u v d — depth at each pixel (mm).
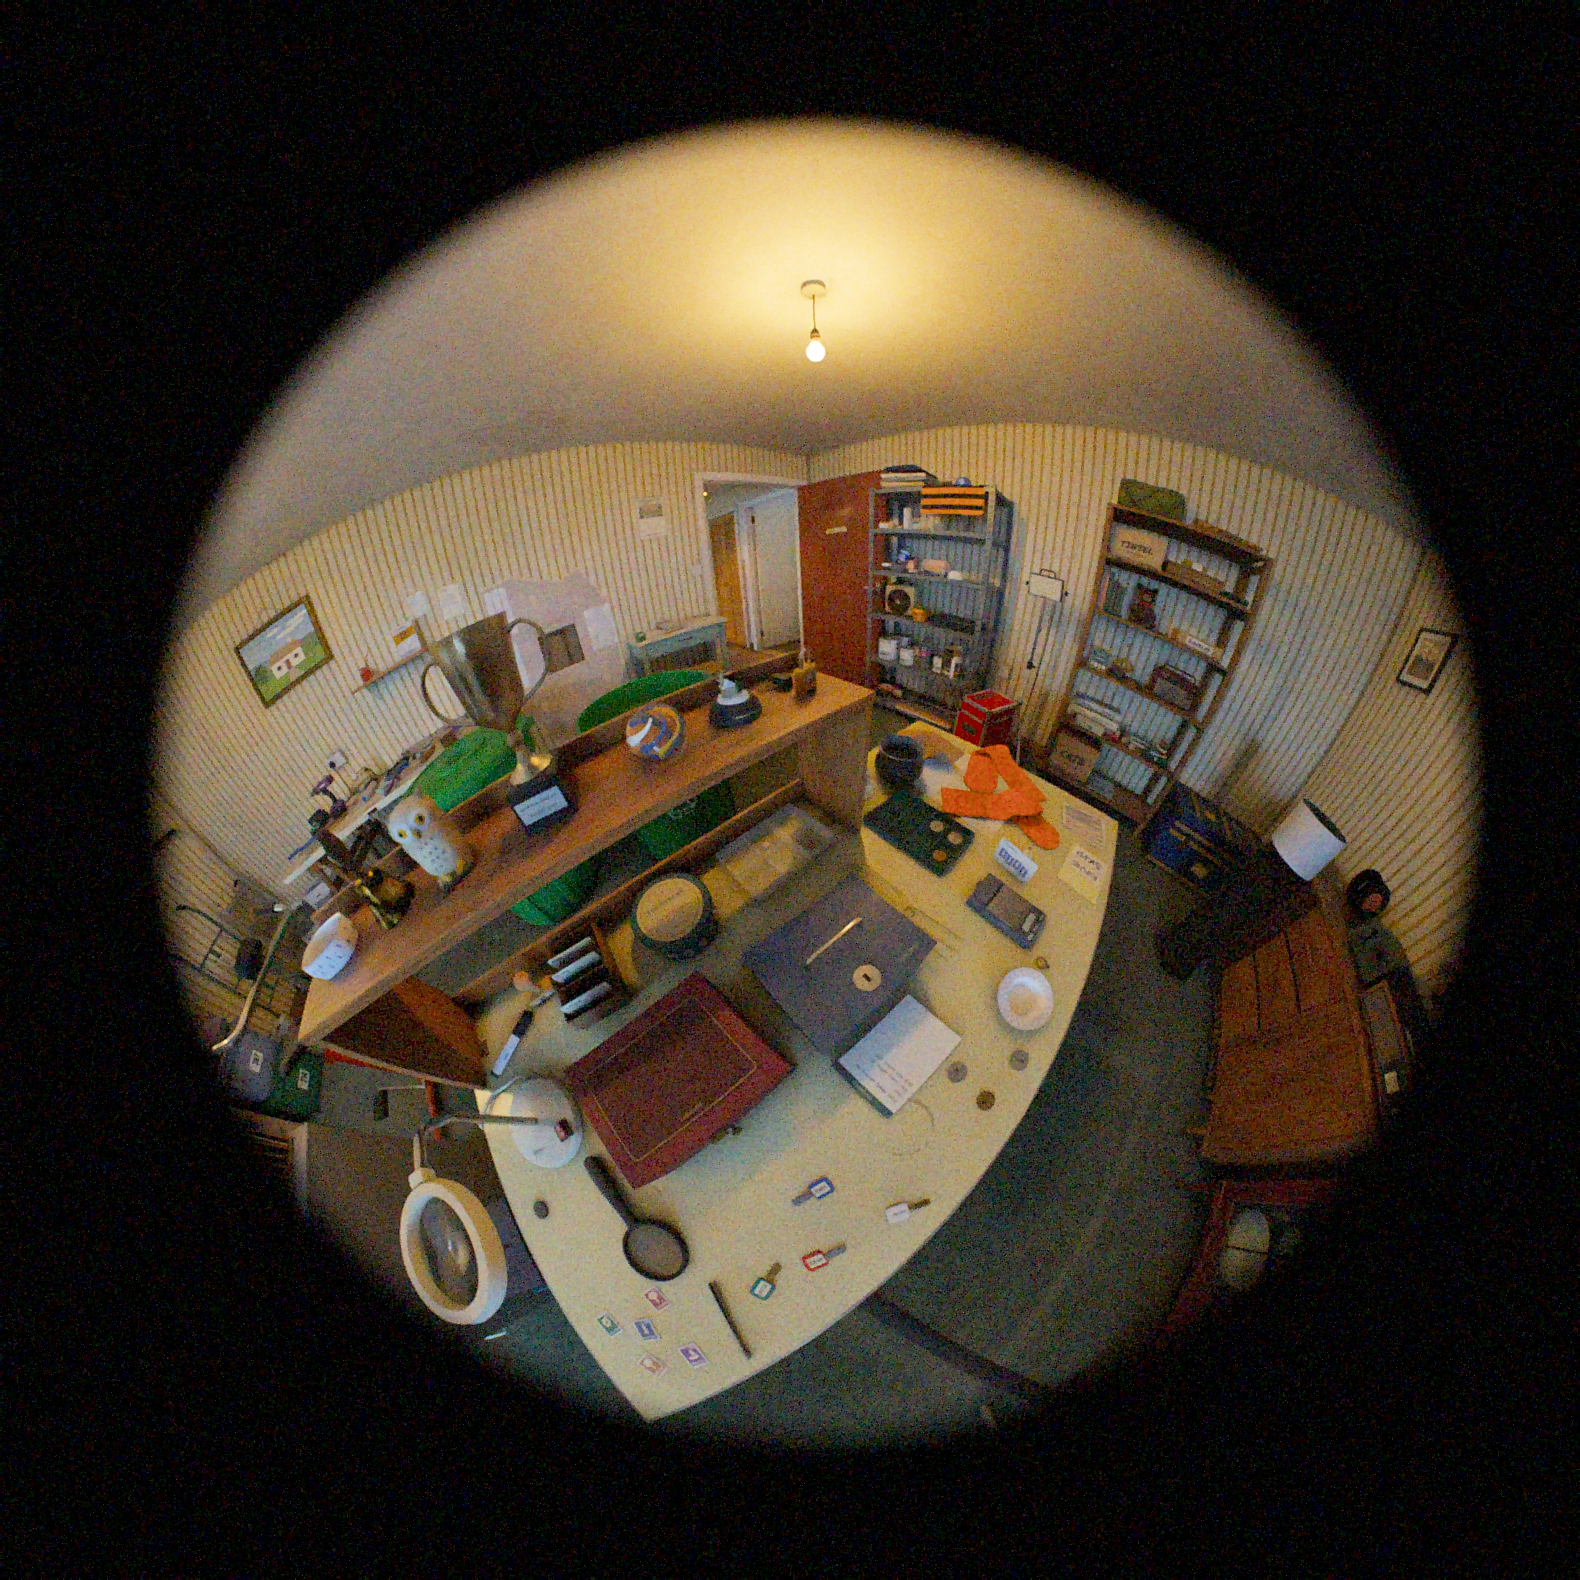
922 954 355
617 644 1985
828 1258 109
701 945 434
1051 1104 561
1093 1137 411
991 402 805
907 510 1639
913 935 377
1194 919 710
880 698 2623
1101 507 944
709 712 388
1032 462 1053
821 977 340
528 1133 158
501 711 178
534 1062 253
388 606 624
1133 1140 335
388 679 788
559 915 1146
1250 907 448
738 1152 218
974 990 377
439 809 171
